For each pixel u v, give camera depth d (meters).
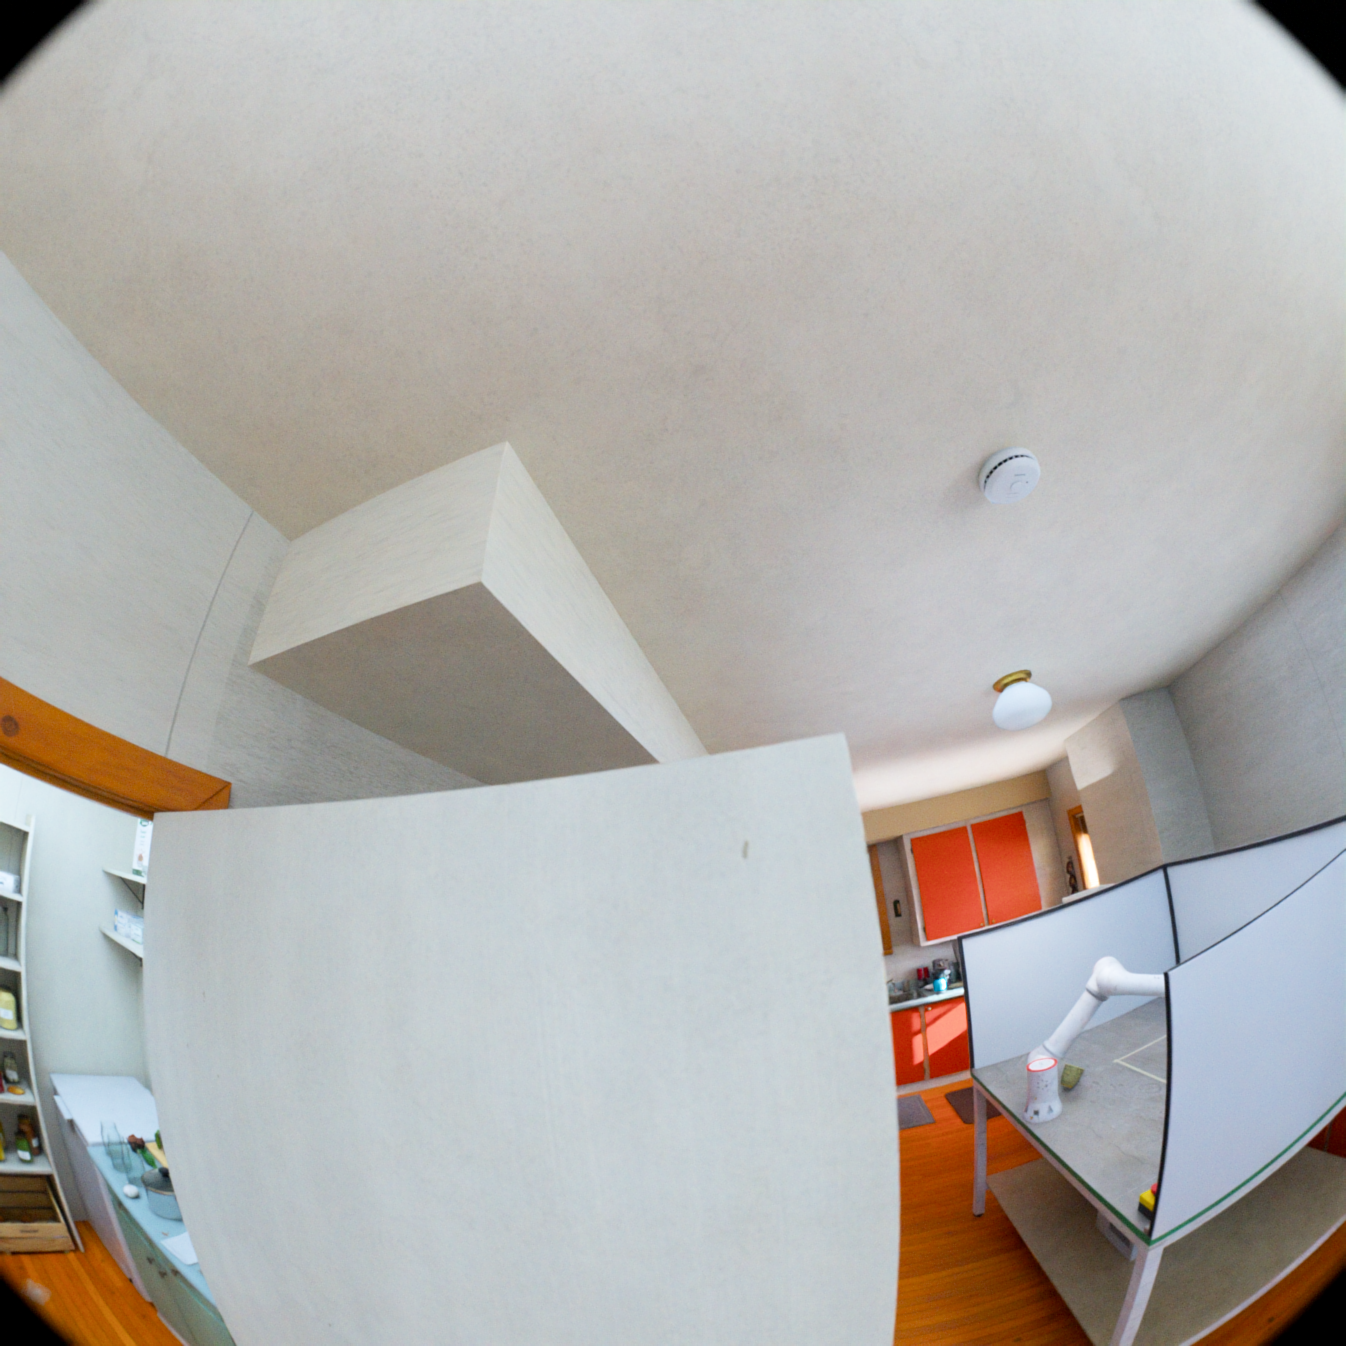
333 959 0.279
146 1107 0.771
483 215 0.357
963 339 0.514
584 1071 0.218
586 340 0.524
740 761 0.273
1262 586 1.084
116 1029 0.991
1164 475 0.689
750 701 1.598
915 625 1.234
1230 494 0.694
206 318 0.342
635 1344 0.119
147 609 0.445
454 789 1.141
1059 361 0.515
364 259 0.364
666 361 0.563
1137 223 0.273
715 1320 0.125
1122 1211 0.367
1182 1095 0.393
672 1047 0.216
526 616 0.635
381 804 0.322
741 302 0.490
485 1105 0.217
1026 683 1.571
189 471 0.509
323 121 0.199
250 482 0.599
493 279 0.430
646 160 0.325
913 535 0.905
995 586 1.082
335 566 0.645
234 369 0.423
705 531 0.872
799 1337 0.108
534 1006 0.240
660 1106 0.202
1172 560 0.967
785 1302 0.125
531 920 0.262
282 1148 0.212
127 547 0.408
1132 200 0.247
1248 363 0.379
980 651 1.412
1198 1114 0.349
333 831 0.323
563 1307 0.140
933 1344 0.472
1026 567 1.010
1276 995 0.375
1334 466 0.472
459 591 0.545
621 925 0.250
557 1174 0.191
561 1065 0.222
